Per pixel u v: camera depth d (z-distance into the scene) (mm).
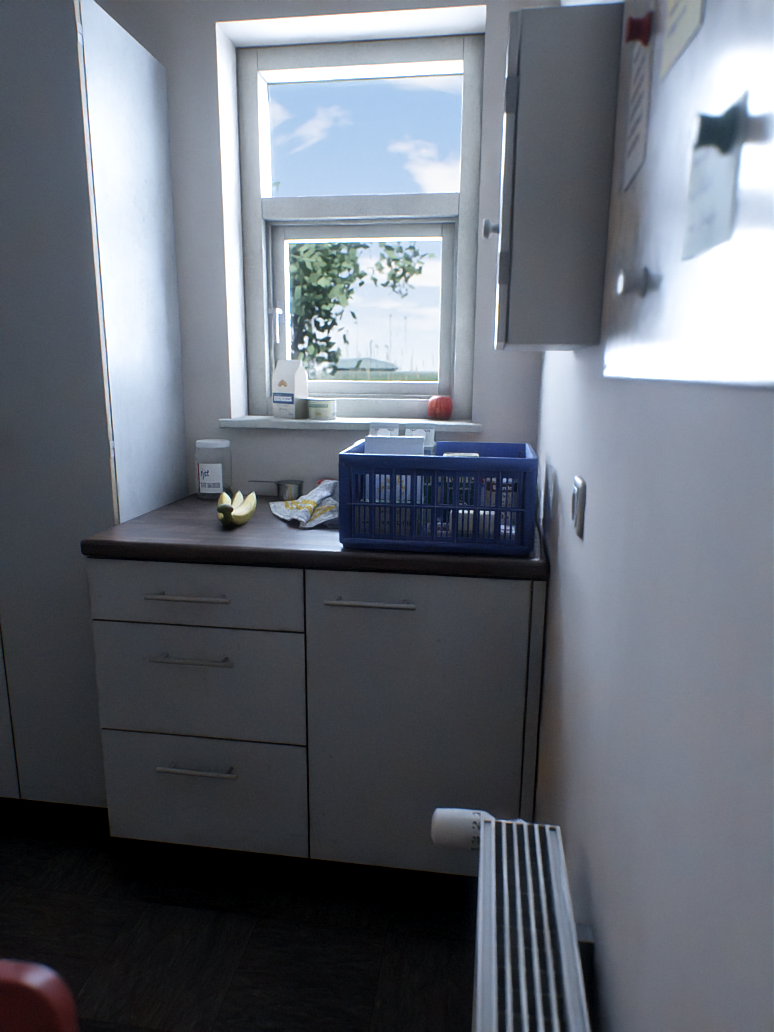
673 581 487
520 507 1355
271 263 2088
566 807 998
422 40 1862
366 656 1468
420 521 1396
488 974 634
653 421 565
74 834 1898
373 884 1667
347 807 1552
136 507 1765
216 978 1454
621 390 707
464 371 2030
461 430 1889
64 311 1576
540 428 1774
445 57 1863
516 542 1377
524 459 1333
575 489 961
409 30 1821
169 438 1933
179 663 1494
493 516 1395
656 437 553
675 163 496
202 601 1454
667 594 502
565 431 1201
